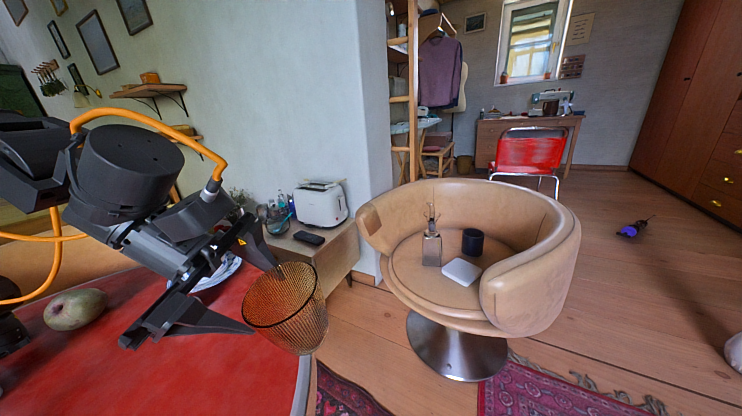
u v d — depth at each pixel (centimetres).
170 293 22.3
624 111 275.6
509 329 58.7
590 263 143.9
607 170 300.5
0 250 78.8
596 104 284.7
